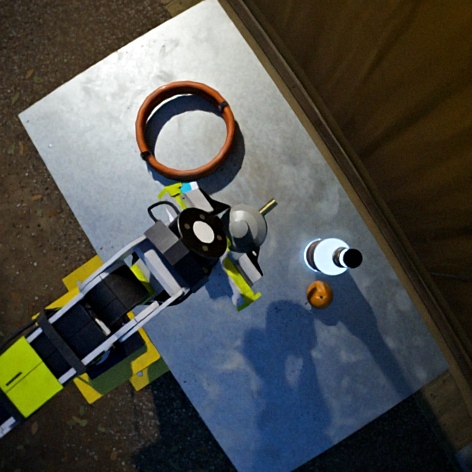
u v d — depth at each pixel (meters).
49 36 1.625
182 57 0.847
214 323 0.829
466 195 1.000
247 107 0.844
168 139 0.841
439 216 1.192
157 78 0.845
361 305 0.831
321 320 0.830
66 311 0.439
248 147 0.841
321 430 0.822
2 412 0.452
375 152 1.363
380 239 1.599
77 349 0.440
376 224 1.596
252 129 0.842
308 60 1.428
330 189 0.839
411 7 0.790
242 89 0.845
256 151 0.841
